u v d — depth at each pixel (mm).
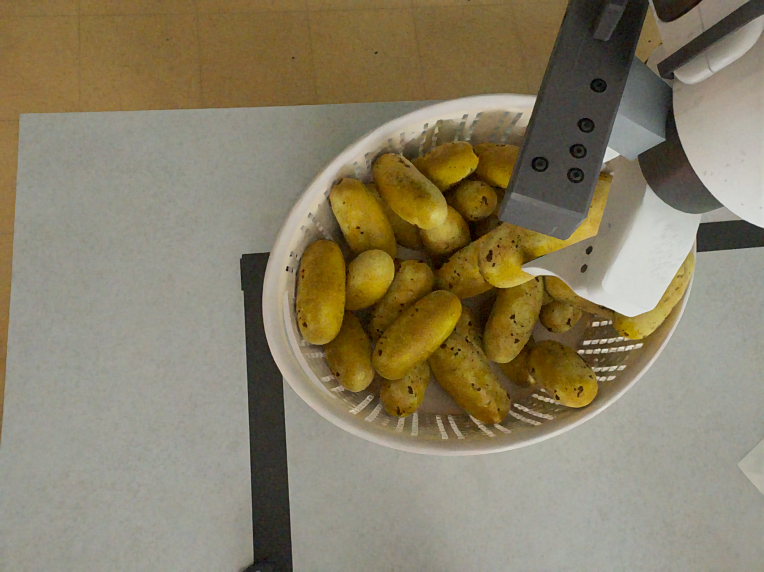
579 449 581
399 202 504
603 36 224
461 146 540
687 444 593
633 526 567
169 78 1542
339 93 1582
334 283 494
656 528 568
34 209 589
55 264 577
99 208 596
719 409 606
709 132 192
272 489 542
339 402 475
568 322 573
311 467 551
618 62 224
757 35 173
